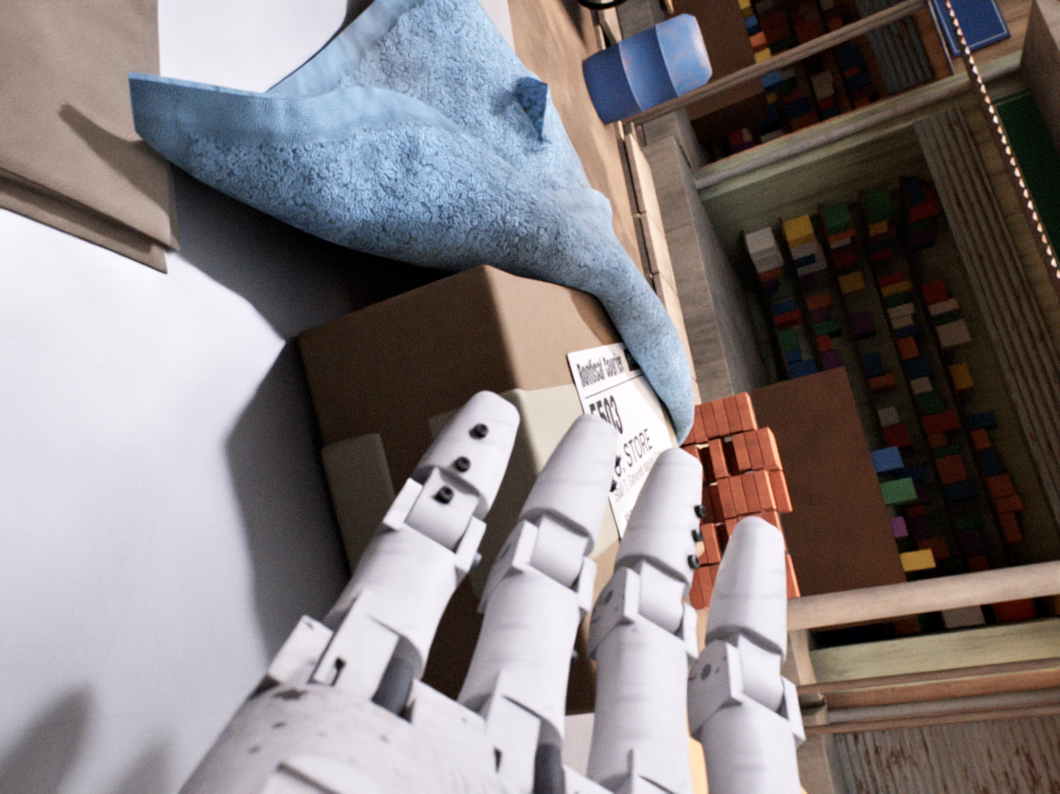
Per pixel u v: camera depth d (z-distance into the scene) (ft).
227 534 0.547
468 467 0.400
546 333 0.669
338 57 0.848
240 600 0.542
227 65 0.687
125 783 0.433
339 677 0.266
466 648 0.615
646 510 0.473
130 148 0.536
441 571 0.345
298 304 0.690
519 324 0.616
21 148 0.459
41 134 0.474
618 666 0.371
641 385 0.920
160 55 0.612
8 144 0.452
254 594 0.555
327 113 0.589
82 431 0.465
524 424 0.581
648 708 0.345
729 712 0.386
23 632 0.404
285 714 0.216
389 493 0.629
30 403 0.440
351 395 0.641
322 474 0.659
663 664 0.377
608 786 0.313
